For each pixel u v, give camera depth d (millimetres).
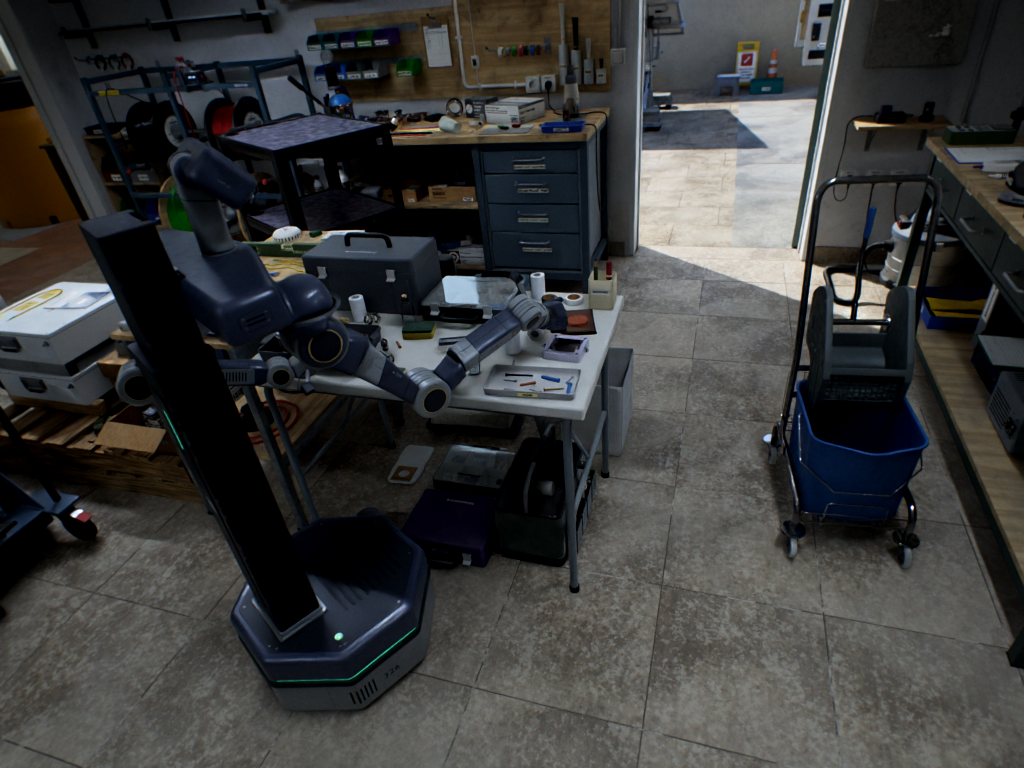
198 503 2381
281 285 1076
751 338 3029
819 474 1809
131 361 1413
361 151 2859
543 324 1514
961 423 2070
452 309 1842
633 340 3114
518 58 3527
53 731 1667
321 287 1089
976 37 2905
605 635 1758
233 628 1890
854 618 1732
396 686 1686
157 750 1599
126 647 1868
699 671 1644
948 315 2603
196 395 1177
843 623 1722
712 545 1991
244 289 1012
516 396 1505
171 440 2240
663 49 8638
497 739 1545
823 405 2028
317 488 2392
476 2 3429
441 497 2160
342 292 1959
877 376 1770
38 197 5712
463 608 1876
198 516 2321
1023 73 2928
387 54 3730
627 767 1464
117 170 4652
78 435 2471
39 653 1878
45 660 1856
